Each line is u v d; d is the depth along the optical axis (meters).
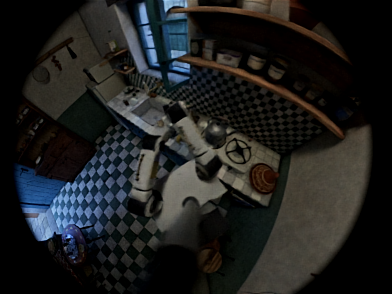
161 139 0.409
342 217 0.171
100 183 1.589
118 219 1.325
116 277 0.854
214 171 0.410
